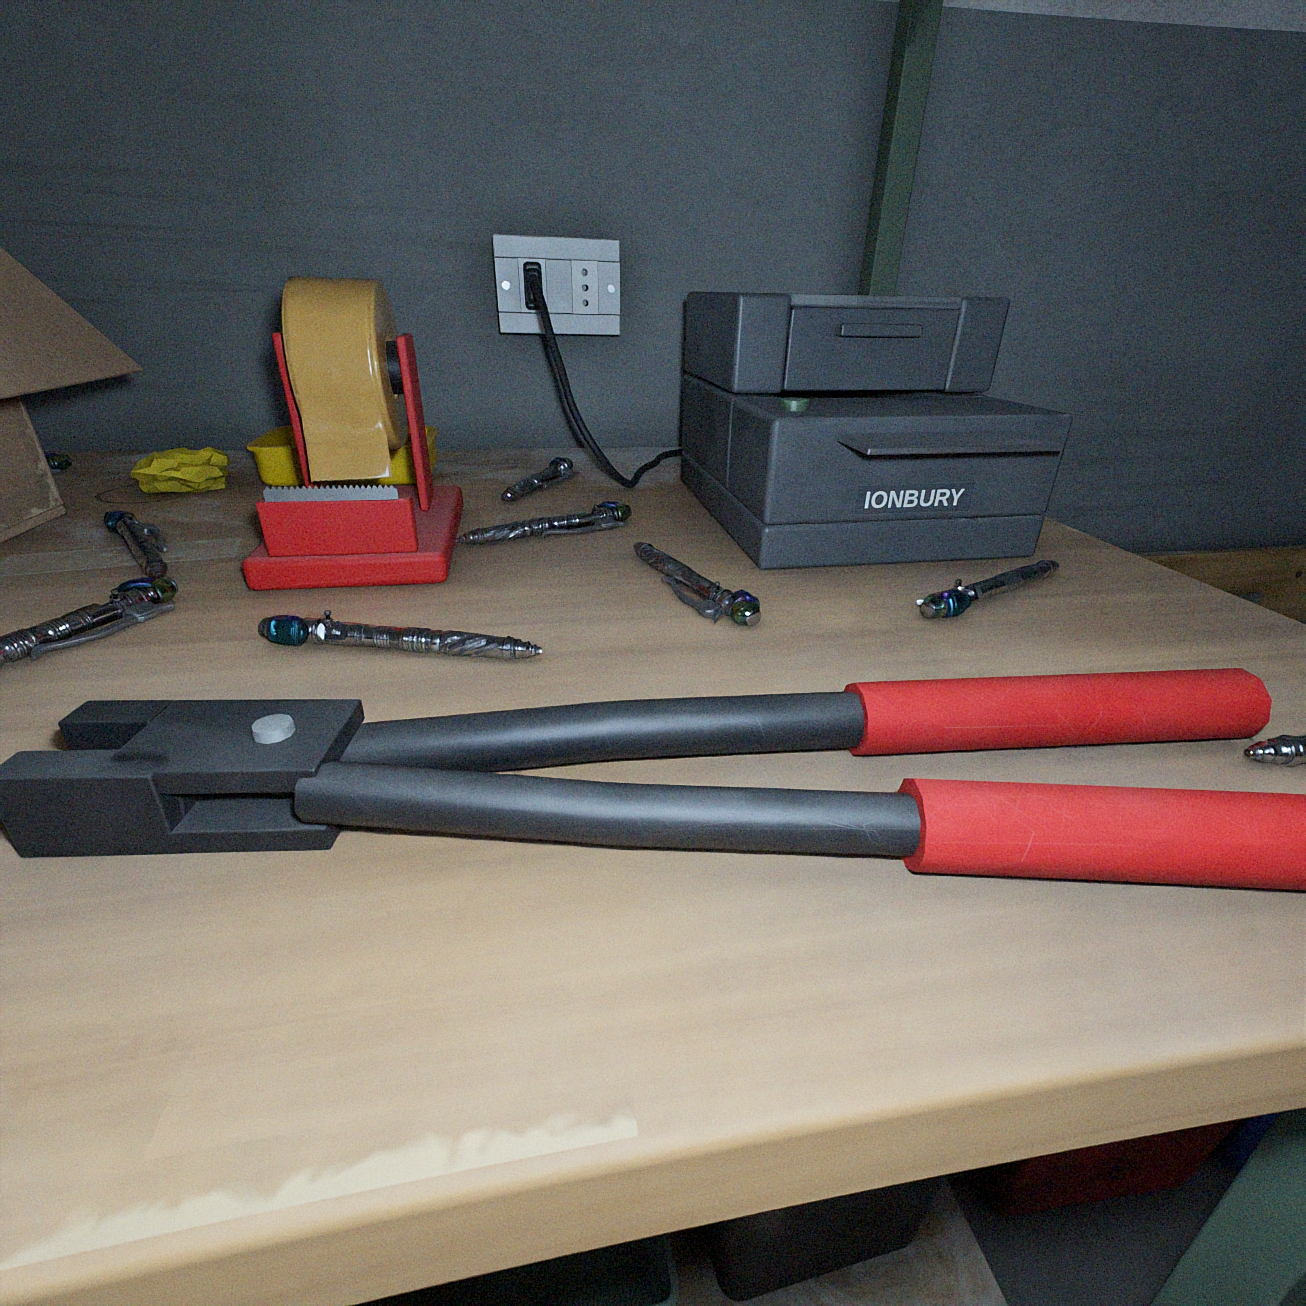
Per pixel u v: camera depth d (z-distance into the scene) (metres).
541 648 0.337
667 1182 0.153
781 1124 0.154
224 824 0.219
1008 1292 0.863
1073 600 0.424
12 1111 0.153
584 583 0.431
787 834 0.209
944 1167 0.172
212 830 0.217
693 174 0.712
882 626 0.384
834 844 0.211
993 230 0.789
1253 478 1.005
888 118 0.702
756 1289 0.658
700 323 0.561
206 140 0.634
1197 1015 0.179
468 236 0.700
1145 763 0.276
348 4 0.612
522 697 0.308
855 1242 0.664
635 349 0.775
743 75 0.684
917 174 0.750
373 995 0.178
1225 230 0.839
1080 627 0.389
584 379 0.779
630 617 0.387
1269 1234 0.389
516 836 0.215
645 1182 0.151
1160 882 0.211
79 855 0.218
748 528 0.473
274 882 0.211
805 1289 0.678
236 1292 0.140
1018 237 0.798
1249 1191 0.397
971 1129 0.167
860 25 0.684
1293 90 0.785
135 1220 0.136
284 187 0.658
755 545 0.461
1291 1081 0.184
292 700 0.245
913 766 0.270
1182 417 0.940
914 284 0.799
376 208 0.677
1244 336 0.904
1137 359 0.891
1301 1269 0.375
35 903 0.203
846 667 0.341
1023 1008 0.179
